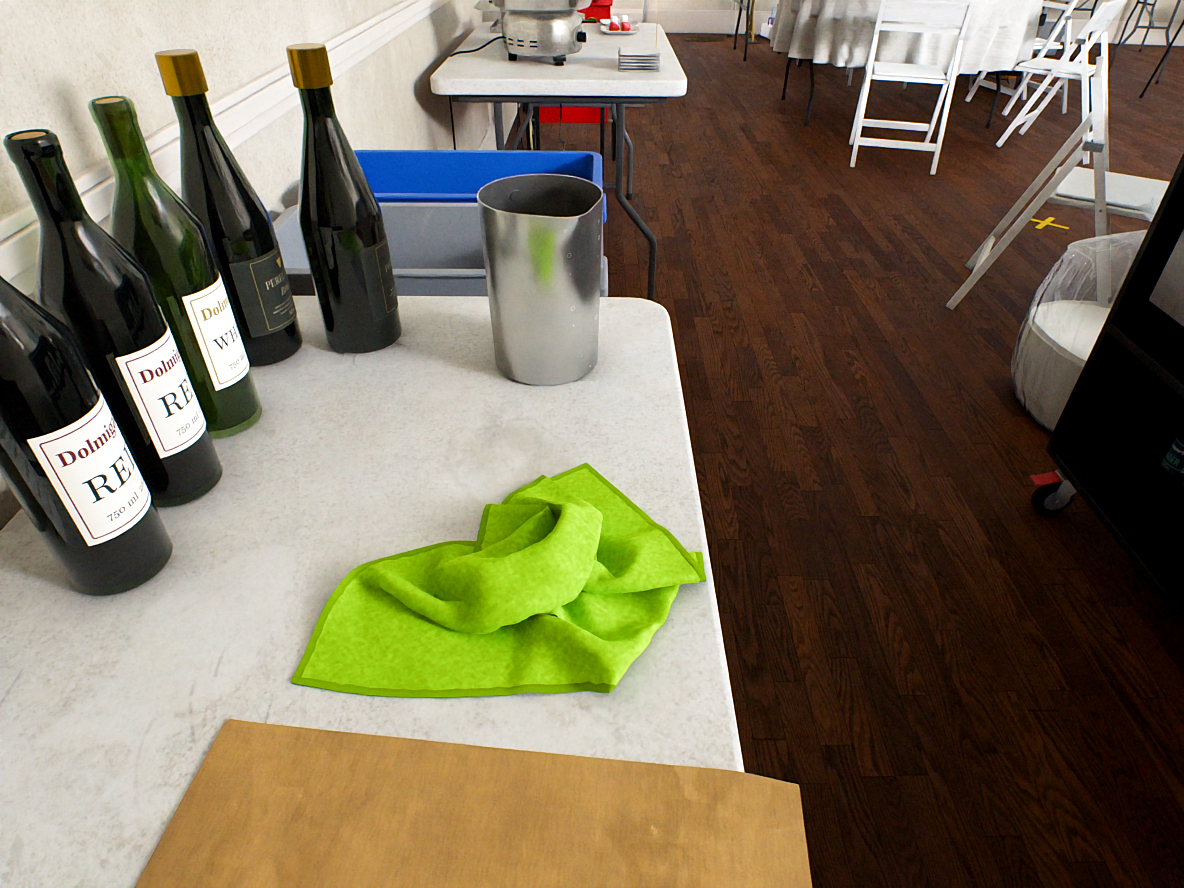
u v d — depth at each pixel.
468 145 3.109
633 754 0.451
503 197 0.757
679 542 0.584
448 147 2.530
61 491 0.481
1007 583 1.550
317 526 0.609
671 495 0.645
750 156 4.070
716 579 1.554
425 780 0.434
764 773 1.210
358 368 0.811
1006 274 2.833
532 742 0.456
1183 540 1.437
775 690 1.337
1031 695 1.331
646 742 0.457
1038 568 1.586
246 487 0.648
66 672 0.492
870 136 4.455
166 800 0.423
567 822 0.415
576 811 0.420
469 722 0.467
